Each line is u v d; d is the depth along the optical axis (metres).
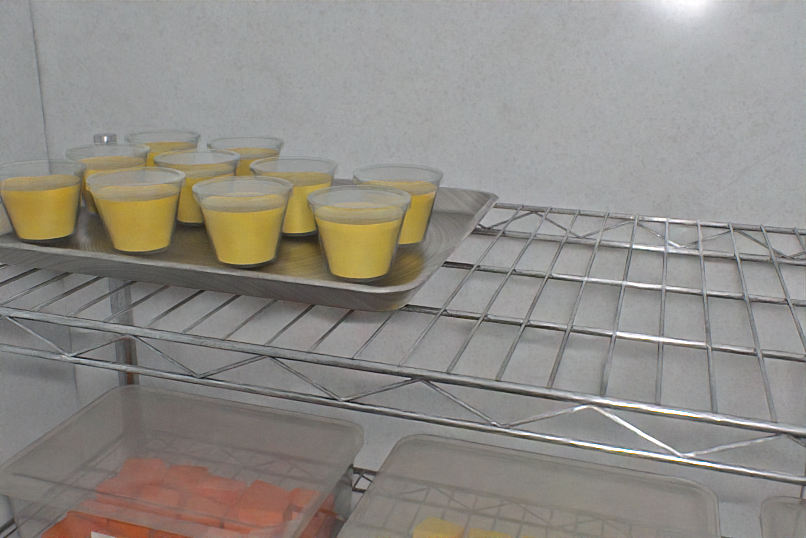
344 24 0.878
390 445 1.020
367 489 1.050
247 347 0.493
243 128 0.951
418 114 0.883
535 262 0.892
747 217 0.812
